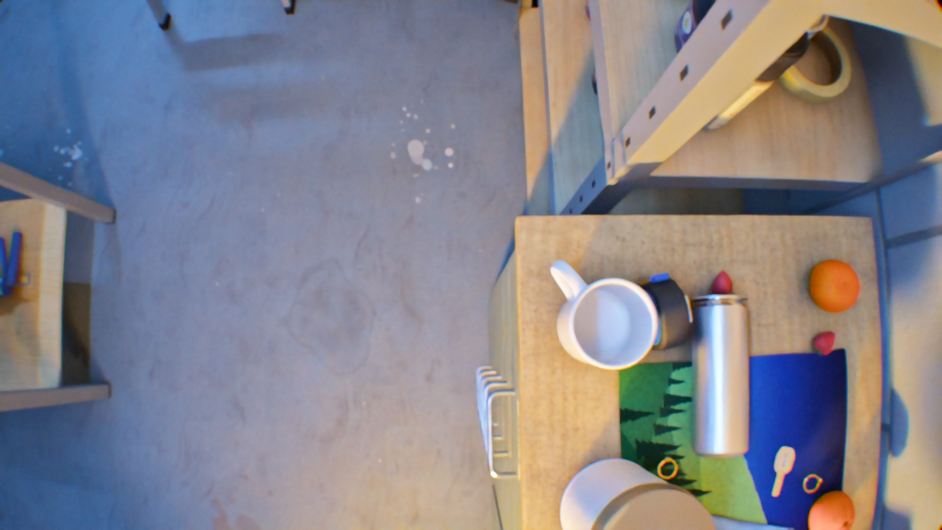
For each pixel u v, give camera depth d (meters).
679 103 0.393
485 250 1.508
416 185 1.527
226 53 1.573
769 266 0.599
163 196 1.518
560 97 1.017
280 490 1.424
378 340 1.476
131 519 1.403
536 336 0.587
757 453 0.569
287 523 1.413
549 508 0.566
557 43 1.031
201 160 1.532
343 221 1.513
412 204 1.521
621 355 0.549
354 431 1.447
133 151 1.534
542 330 0.588
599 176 0.650
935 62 0.461
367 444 1.443
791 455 0.567
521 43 1.454
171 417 1.443
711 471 0.566
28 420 1.430
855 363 0.586
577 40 1.032
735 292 0.595
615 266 0.597
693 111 0.406
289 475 1.430
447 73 1.568
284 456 1.436
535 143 1.421
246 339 1.472
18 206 1.309
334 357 1.470
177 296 1.484
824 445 0.571
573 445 0.574
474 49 1.578
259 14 1.589
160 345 1.467
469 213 1.519
